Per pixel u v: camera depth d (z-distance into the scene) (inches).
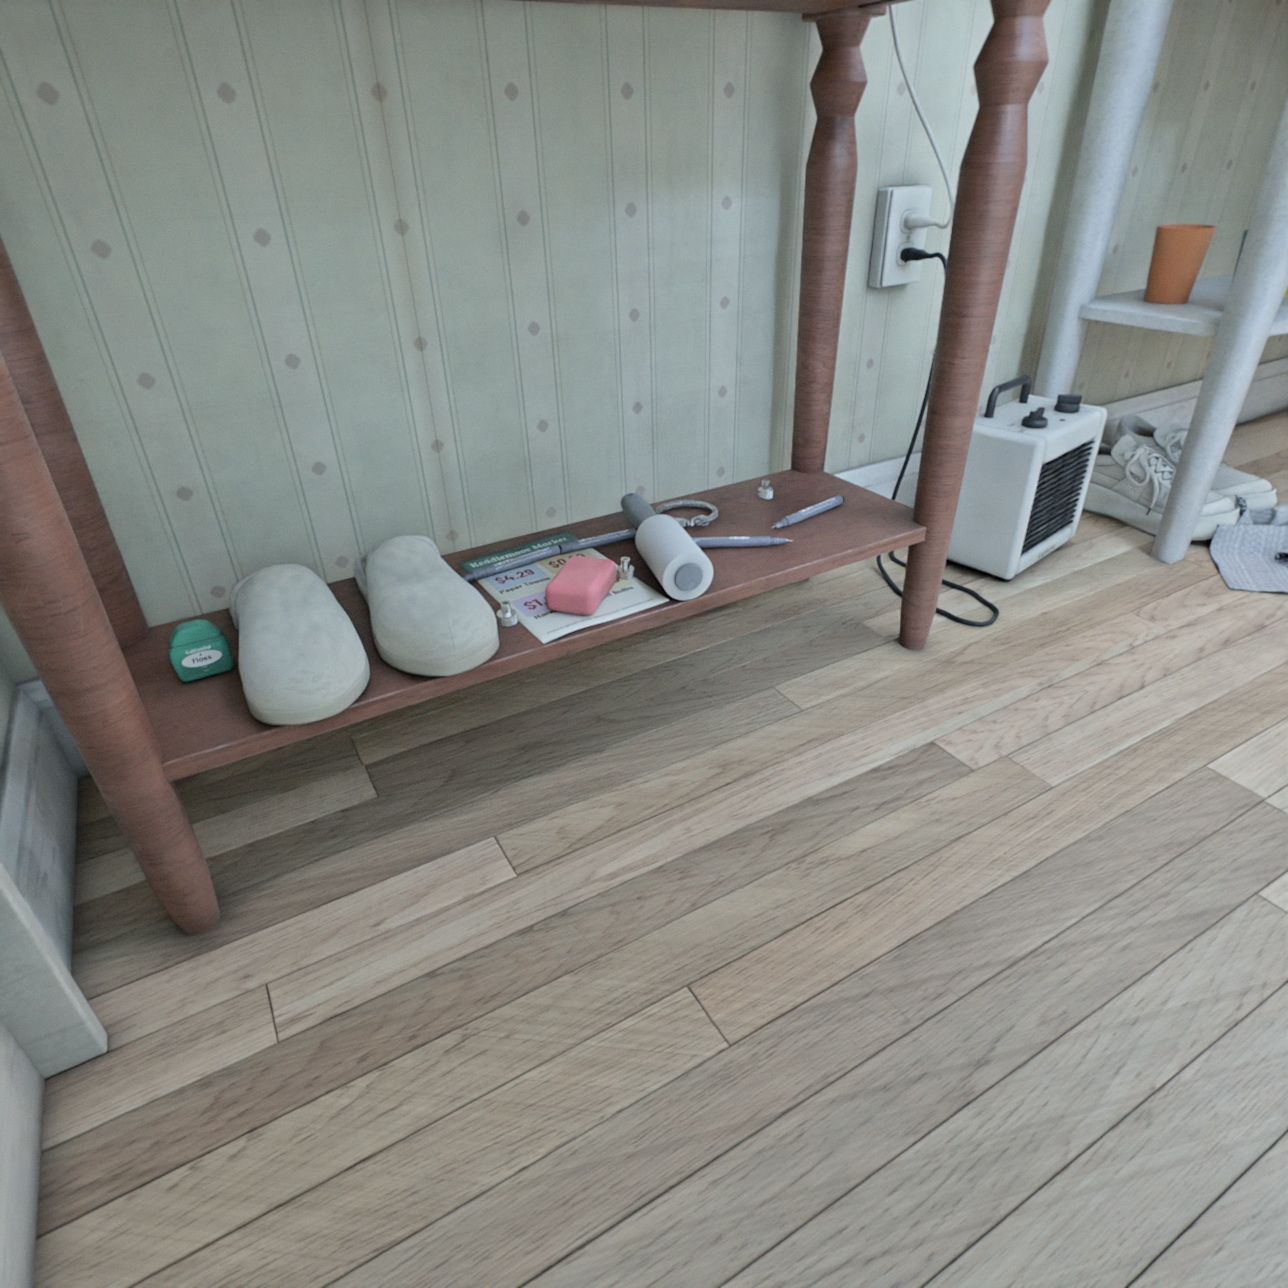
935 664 39.37
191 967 25.93
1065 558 48.66
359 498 35.38
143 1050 23.56
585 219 34.93
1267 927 25.88
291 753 35.13
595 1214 19.55
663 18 32.95
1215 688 36.96
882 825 30.27
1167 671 38.21
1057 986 24.34
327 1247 19.14
